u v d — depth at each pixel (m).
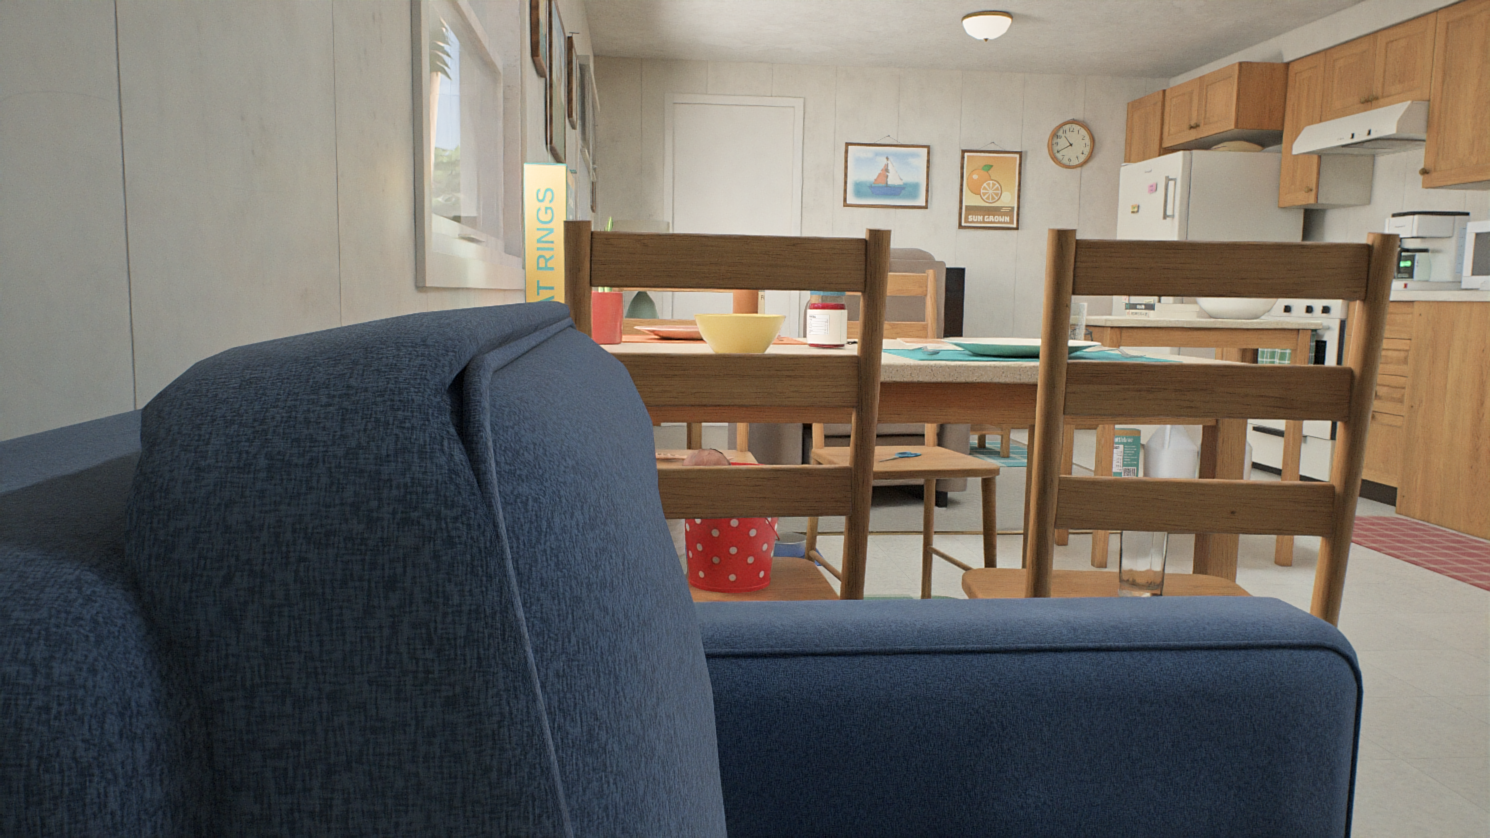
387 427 0.221
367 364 0.232
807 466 1.243
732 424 4.713
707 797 0.312
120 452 0.332
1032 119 6.919
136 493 0.217
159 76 0.596
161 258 0.600
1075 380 1.169
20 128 0.462
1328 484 1.182
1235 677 0.842
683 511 1.222
